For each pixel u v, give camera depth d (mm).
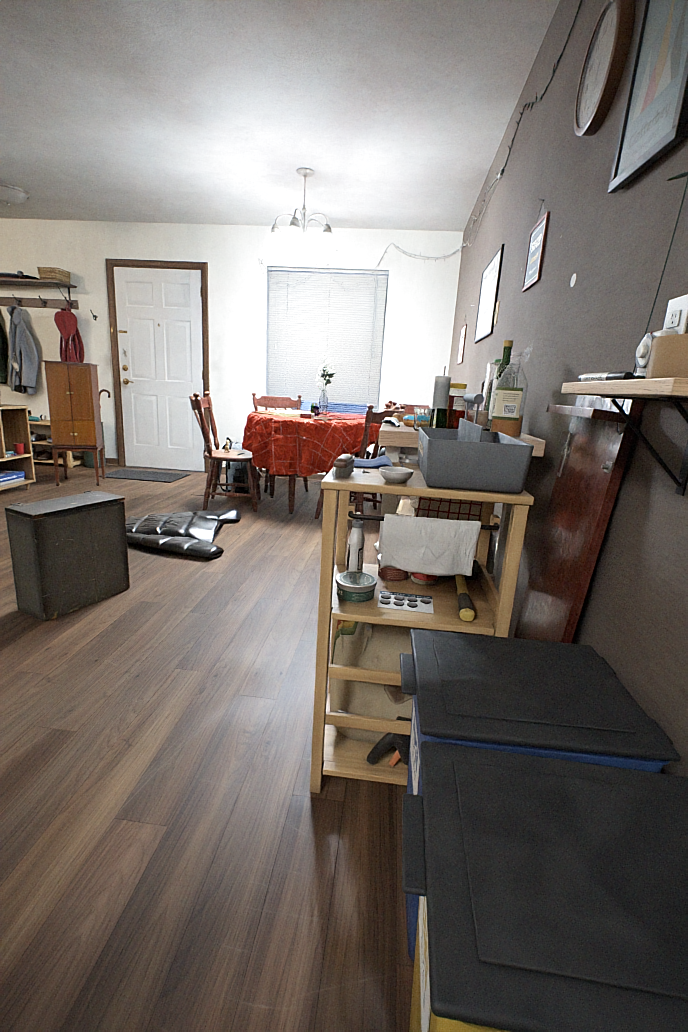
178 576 2464
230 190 3768
